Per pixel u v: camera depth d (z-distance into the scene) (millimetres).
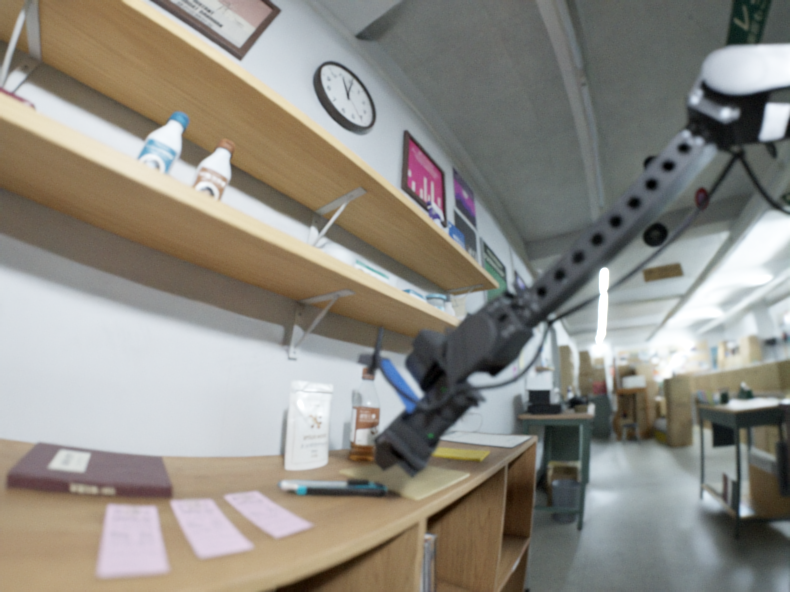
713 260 2345
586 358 6102
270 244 395
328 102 825
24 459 157
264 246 402
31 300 258
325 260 465
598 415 4861
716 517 990
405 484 423
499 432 1614
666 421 3211
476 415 1369
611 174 1938
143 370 386
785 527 616
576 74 997
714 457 2006
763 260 2577
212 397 474
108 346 347
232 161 558
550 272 284
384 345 900
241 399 519
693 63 921
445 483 431
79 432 280
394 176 1120
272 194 660
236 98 407
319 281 528
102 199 276
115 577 100
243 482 350
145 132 422
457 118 1713
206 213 318
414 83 1493
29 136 158
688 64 939
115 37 254
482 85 1453
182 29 286
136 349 383
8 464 149
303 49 808
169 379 419
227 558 167
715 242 2477
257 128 475
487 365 355
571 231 2824
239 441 494
